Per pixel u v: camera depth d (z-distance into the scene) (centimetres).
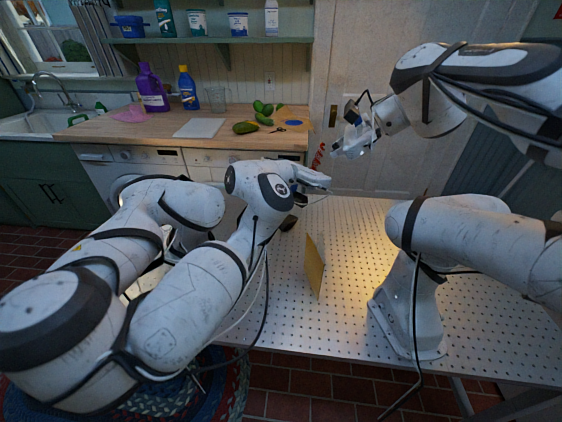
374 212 104.7
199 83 166.7
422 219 43.2
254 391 112.4
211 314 30.0
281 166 59.5
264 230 55.1
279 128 127.7
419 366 55.5
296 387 113.5
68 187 165.9
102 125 134.0
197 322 28.5
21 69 172.7
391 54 145.3
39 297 22.1
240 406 107.3
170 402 108.6
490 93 29.4
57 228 207.3
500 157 174.7
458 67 33.3
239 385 113.6
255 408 107.4
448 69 34.5
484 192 193.7
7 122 163.8
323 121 174.2
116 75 160.3
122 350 25.2
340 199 112.9
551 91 25.5
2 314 21.0
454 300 70.4
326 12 134.4
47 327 21.0
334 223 99.0
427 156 181.3
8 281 163.2
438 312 59.1
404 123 54.4
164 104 152.5
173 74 165.1
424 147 178.1
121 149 129.5
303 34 143.4
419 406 107.5
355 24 138.4
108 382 26.9
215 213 51.2
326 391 112.2
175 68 162.5
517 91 27.5
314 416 105.0
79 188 165.2
